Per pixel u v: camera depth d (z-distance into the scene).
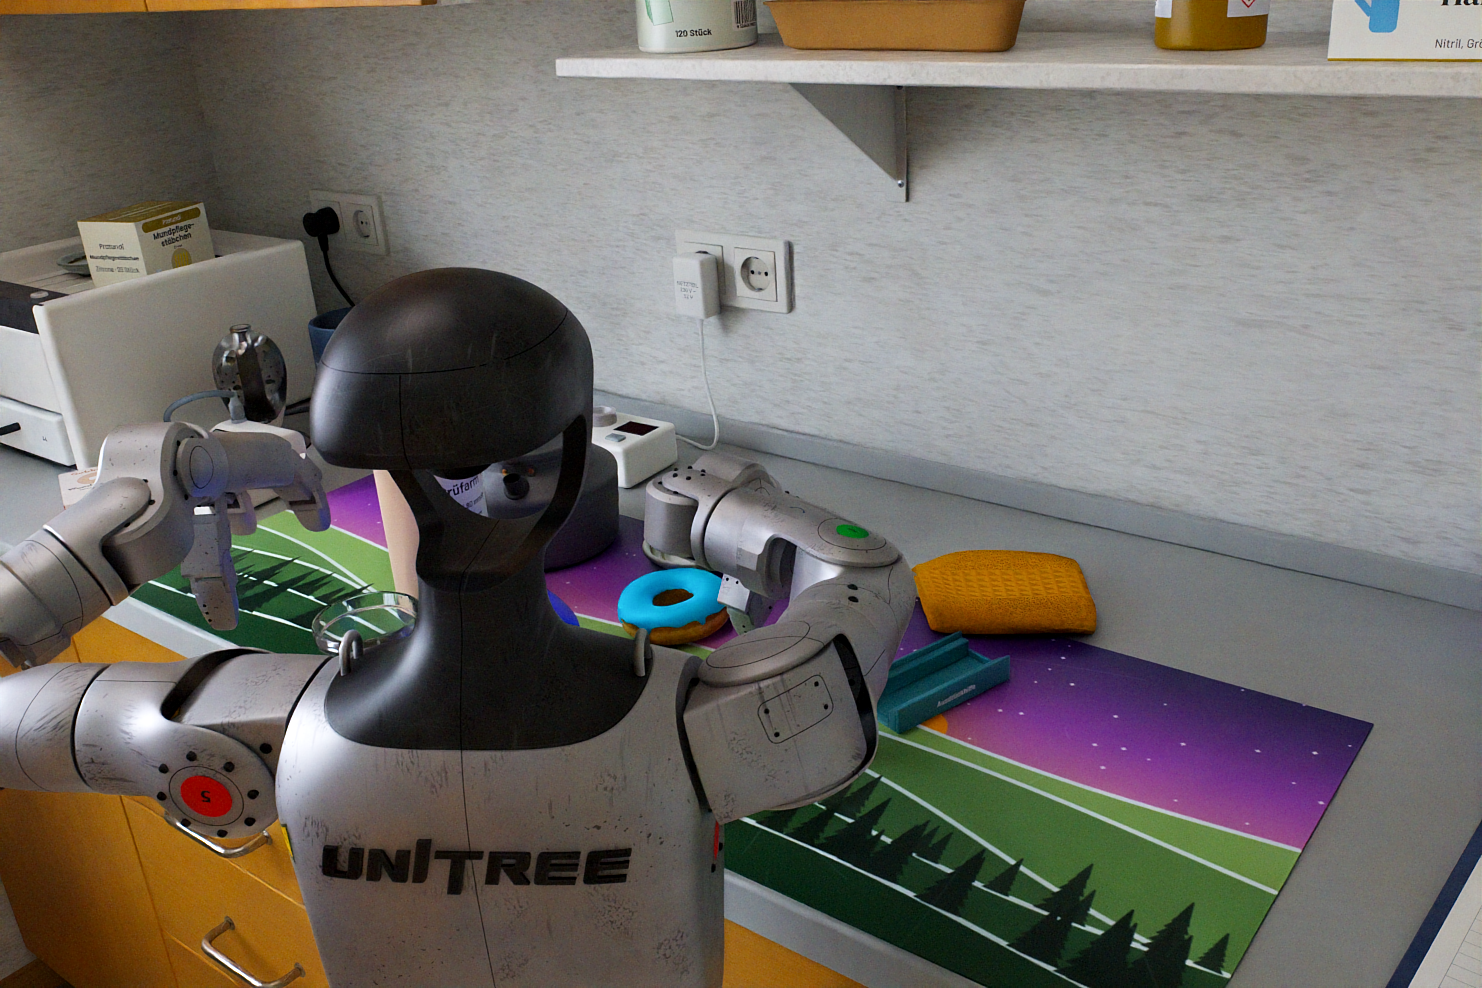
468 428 0.531
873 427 1.430
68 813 1.658
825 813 0.893
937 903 0.806
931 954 0.767
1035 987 0.739
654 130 1.469
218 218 2.039
